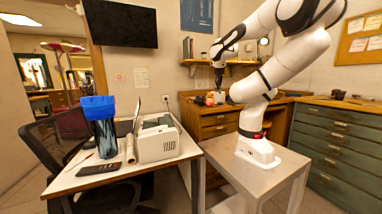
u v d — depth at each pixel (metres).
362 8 1.107
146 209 0.967
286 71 0.420
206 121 1.013
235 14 1.549
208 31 1.465
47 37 4.390
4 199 1.199
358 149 0.918
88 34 1.089
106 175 0.526
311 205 1.088
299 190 0.625
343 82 1.257
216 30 1.502
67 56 4.751
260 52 1.822
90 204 0.681
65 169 0.566
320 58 1.401
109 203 0.694
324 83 1.390
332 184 1.072
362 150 0.902
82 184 0.483
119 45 1.104
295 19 0.333
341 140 0.996
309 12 0.316
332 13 0.340
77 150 0.792
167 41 1.327
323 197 1.157
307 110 1.187
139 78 1.300
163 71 1.377
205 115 1.018
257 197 0.414
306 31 0.351
